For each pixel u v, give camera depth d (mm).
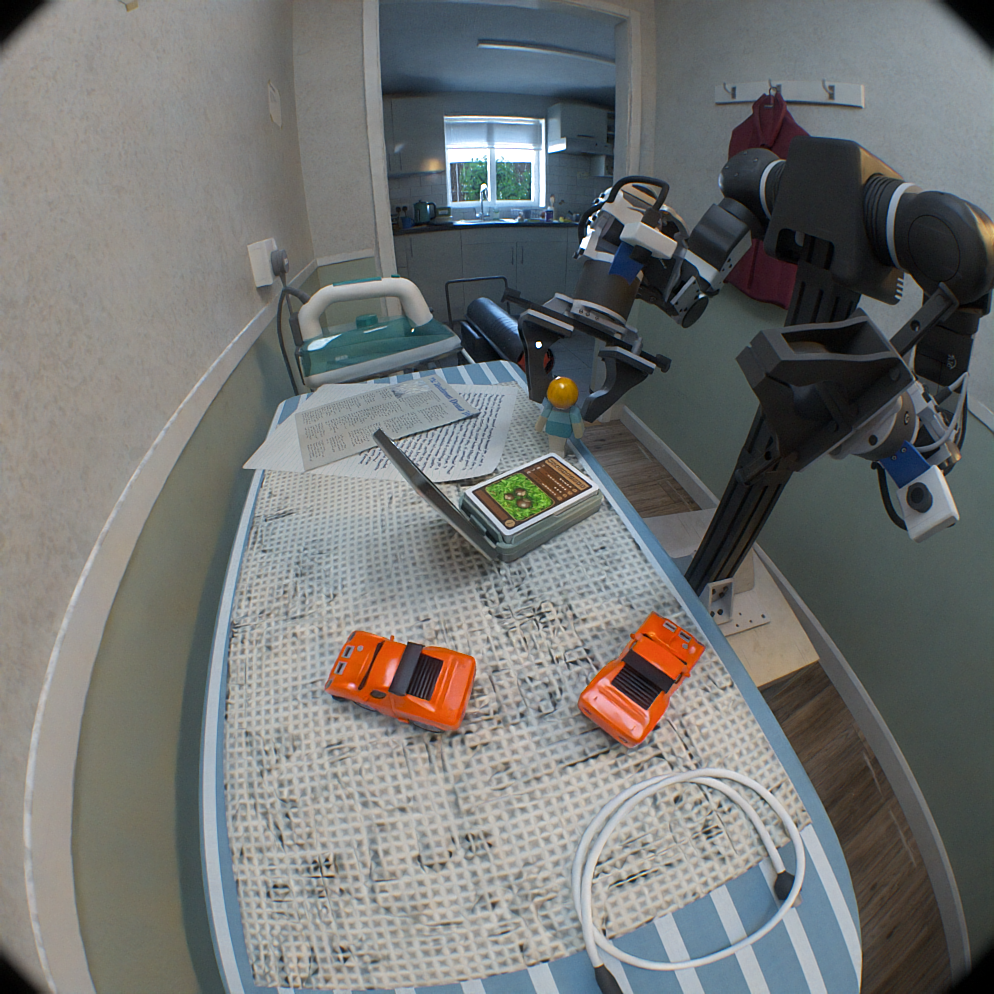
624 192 283
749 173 329
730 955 89
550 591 281
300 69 710
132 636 206
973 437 452
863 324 123
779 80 523
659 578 284
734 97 696
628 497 1639
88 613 161
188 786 201
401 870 145
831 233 249
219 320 439
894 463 164
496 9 967
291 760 187
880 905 326
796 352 132
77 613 151
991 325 329
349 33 659
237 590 279
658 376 1699
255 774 176
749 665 594
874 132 378
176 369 327
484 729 208
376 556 308
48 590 134
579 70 1816
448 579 291
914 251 170
